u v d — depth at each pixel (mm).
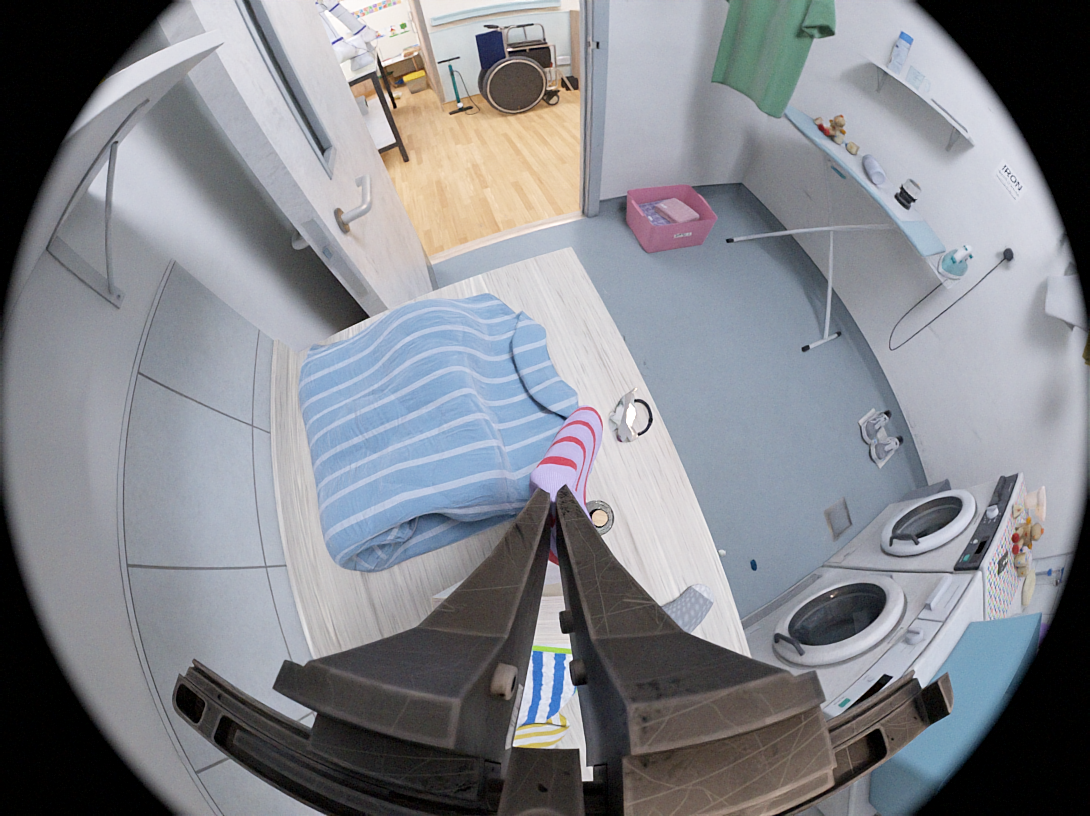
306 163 351
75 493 78
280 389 445
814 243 1415
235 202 366
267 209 474
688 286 1574
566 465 109
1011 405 447
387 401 363
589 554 68
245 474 326
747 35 556
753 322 1487
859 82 560
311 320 614
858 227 905
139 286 179
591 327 491
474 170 2038
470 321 446
